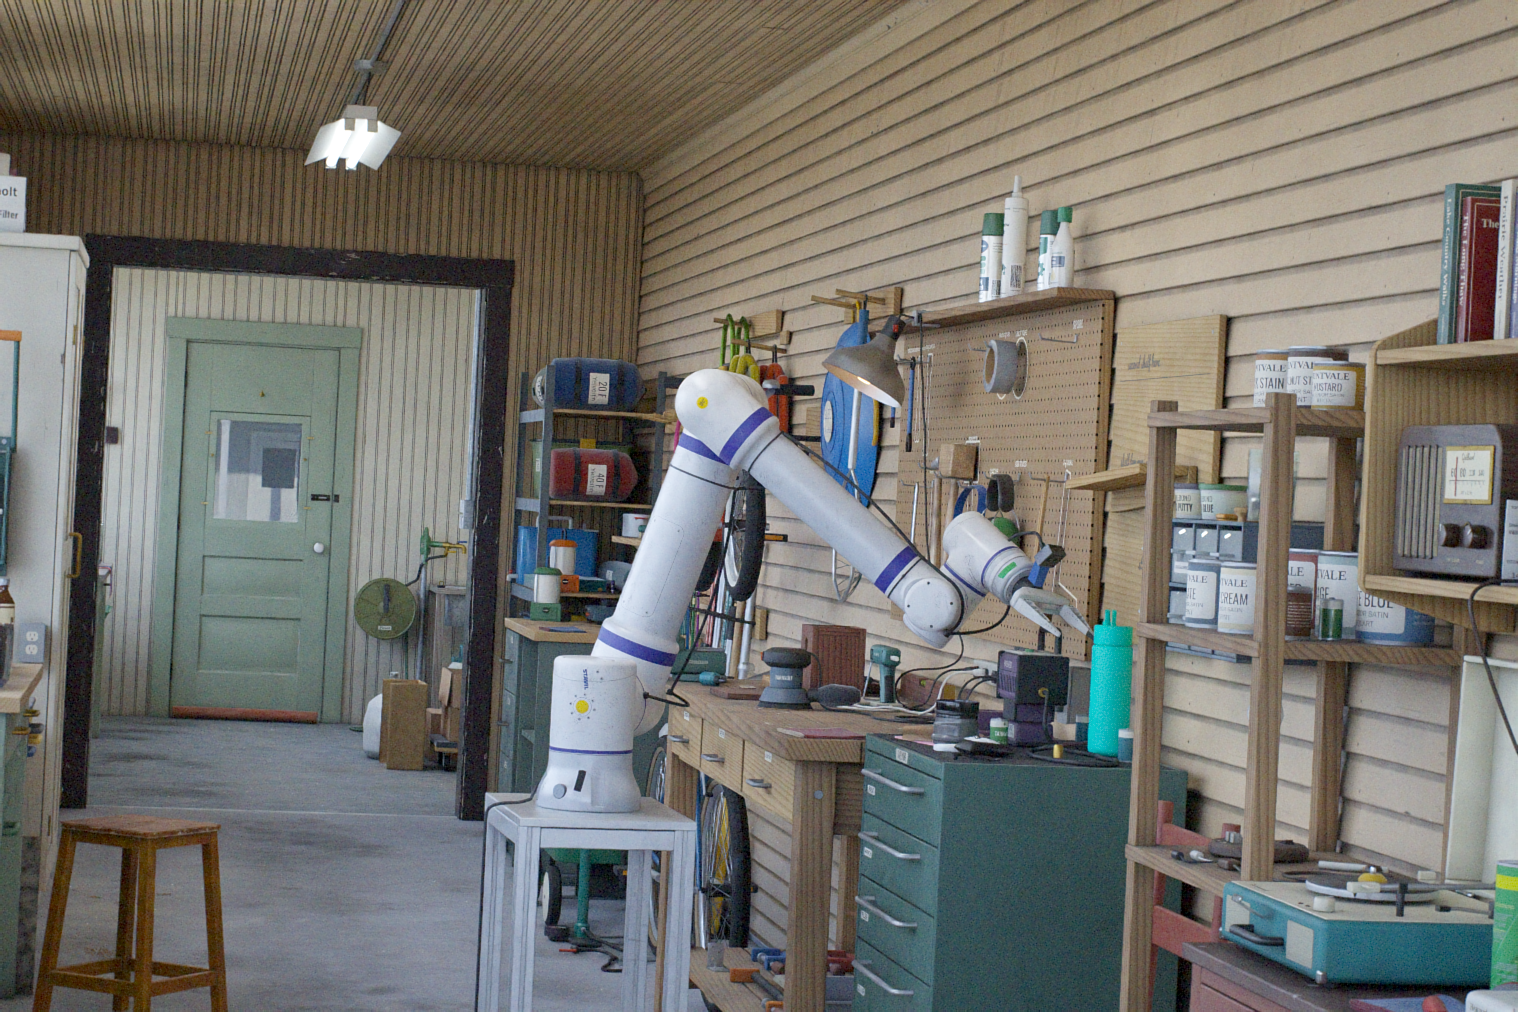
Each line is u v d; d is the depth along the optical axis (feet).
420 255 40.737
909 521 25.060
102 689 54.900
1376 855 15.387
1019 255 21.748
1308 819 16.266
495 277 40.918
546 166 41.112
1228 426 14.849
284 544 55.457
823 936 19.922
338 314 55.573
